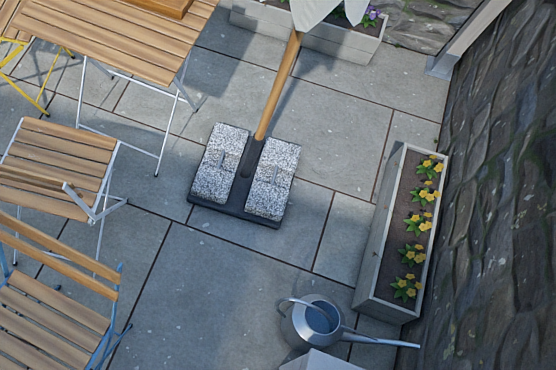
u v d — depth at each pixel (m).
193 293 1.949
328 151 2.256
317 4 1.126
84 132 1.695
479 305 1.454
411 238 1.903
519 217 1.434
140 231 2.058
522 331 1.240
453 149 2.091
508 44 2.011
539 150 1.485
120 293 1.940
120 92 2.368
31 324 1.406
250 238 2.059
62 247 1.124
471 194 1.771
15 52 1.953
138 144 2.244
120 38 1.525
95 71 2.418
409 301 1.794
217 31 2.555
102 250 2.016
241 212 2.071
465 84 2.252
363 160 2.241
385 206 1.883
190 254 2.020
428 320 1.728
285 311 1.929
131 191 2.139
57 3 1.581
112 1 1.592
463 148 1.994
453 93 2.356
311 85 2.419
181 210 2.106
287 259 2.023
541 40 1.793
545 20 1.845
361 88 2.420
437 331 1.636
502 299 1.360
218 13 2.610
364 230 2.090
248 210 2.048
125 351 1.844
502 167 1.636
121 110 2.323
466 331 1.468
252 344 1.870
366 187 2.181
